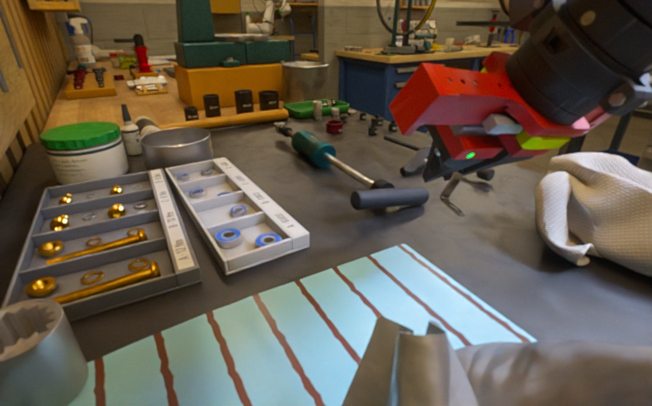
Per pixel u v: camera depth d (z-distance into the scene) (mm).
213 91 948
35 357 183
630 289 290
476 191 455
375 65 2592
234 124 713
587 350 170
